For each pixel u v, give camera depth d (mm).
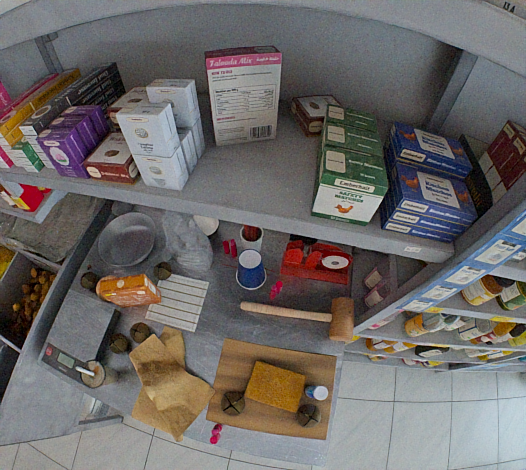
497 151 266
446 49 303
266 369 547
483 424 1042
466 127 406
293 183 342
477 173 308
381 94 418
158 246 789
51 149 300
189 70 463
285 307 690
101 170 321
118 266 746
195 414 521
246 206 319
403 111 432
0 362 516
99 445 1022
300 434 490
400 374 1290
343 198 272
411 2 99
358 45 353
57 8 126
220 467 1023
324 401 533
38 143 293
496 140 268
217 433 457
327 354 617
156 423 504
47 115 304
